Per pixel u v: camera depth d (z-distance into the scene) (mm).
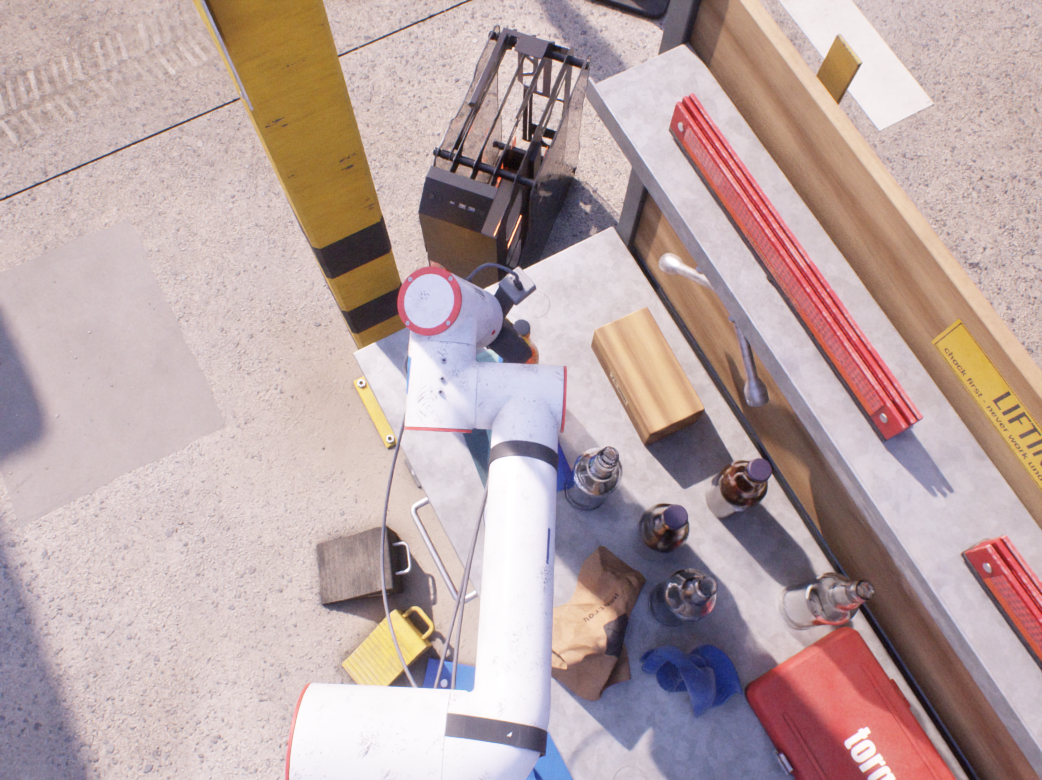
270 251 2424
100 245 2422
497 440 969
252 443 2257
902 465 901
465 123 1966
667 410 1381
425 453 1431
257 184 2487
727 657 1309
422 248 2434
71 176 2486
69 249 2417
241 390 2300
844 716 1258
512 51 2638
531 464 940
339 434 2267
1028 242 2466
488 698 823
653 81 1040
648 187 1009
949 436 911
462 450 1434
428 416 982
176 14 2661
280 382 2308
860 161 872
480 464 1424
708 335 1432
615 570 1346
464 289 988
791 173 992
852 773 1235
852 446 907
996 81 2629
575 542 1391
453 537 1390
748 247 975
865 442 908
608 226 2463
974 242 2463
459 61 2624
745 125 1023
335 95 1066
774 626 1356
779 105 952
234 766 2023
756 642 1348
